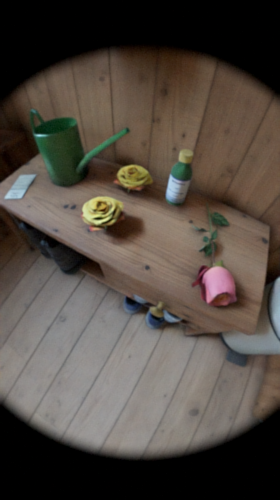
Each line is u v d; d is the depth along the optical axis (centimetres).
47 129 37.7
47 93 38.0
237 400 55.3
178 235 37.9
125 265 33.8
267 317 41.5
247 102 23.4
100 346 65.4
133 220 39.3
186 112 30.2
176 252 35.7
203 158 37.0
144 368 62.2
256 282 33.0
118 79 29.4
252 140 28.4
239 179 36.4
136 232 37.7
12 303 70.8
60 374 58.5
